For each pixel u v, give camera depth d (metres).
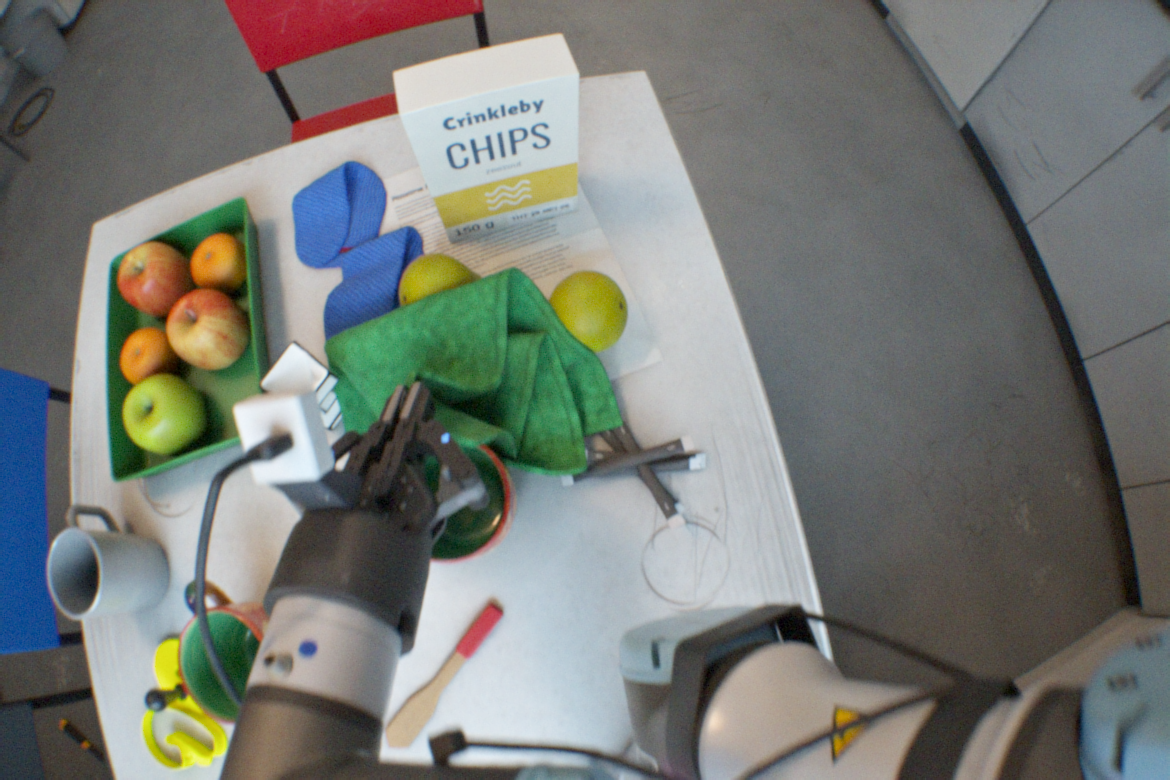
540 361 0.436
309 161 0.530
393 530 0.240
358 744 0.176
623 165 0.530
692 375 0.478
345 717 0.178
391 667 0.213
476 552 0.342
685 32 1.551
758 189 1.397
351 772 0.150
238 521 0.437
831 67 1.540
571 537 0.443
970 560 1.167
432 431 0.305
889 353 1.292
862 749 0.146
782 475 0.458
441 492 0.278
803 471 1.216
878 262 1.355
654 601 0.432
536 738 0.402
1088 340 1.162
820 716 0.172
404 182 0.521
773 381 1.266
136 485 0.441
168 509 0.437
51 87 1.560
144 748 0.378
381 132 0.539
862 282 1.338
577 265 0.500
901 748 0.134
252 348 0.473
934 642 1.119
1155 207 0.839
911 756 0.128
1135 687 0.076
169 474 0.445
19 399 0.556
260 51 0.719
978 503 1.202
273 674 0.178
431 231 0.507
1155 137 0.773
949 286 1.347
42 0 1.410
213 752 0.381
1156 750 0.058
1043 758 0.090
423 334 0.417
